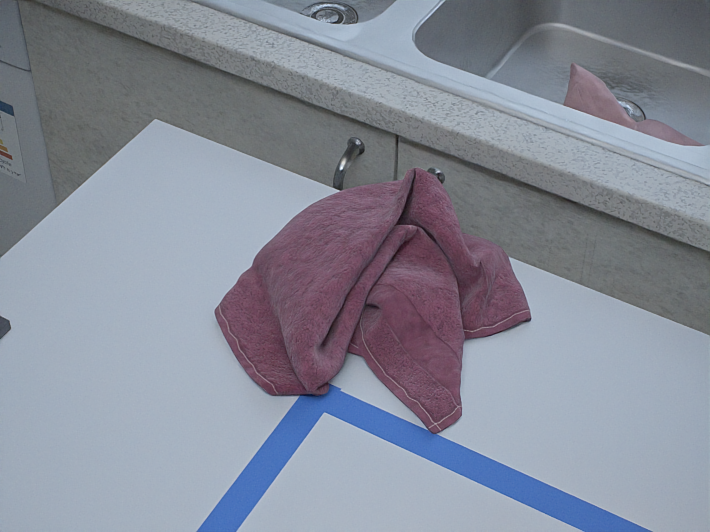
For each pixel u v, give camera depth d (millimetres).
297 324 1135
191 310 1210
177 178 1339
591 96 1499
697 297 1289
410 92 1337
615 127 1296
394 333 1156
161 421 1119
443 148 1316
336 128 1407
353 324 1159
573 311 1212
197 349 1177
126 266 1250
